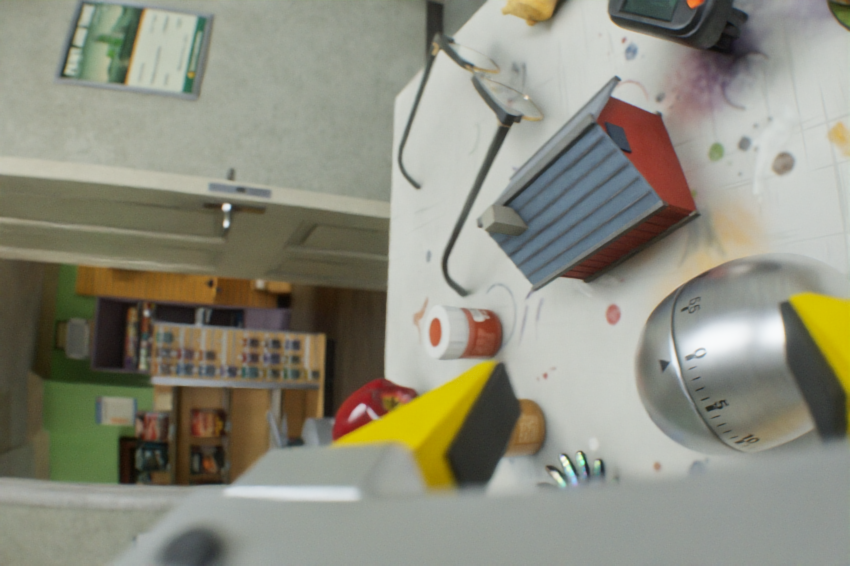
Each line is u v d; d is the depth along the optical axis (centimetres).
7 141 164.3
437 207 42.0
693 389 12.9
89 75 179.6
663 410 14.1
